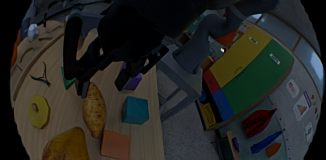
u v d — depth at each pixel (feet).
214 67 5.424
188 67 2.042
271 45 2.503
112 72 0.920
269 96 3.169
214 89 4.990
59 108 0.382
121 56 0.304
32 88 0.207
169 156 2.797
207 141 4.340
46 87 0.345
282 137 1.632
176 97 5.257
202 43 1.807
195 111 5.463
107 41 0.216
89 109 0.448
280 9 1.611
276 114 2.471
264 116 2.973
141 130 0.730
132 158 0.528
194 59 1.975
